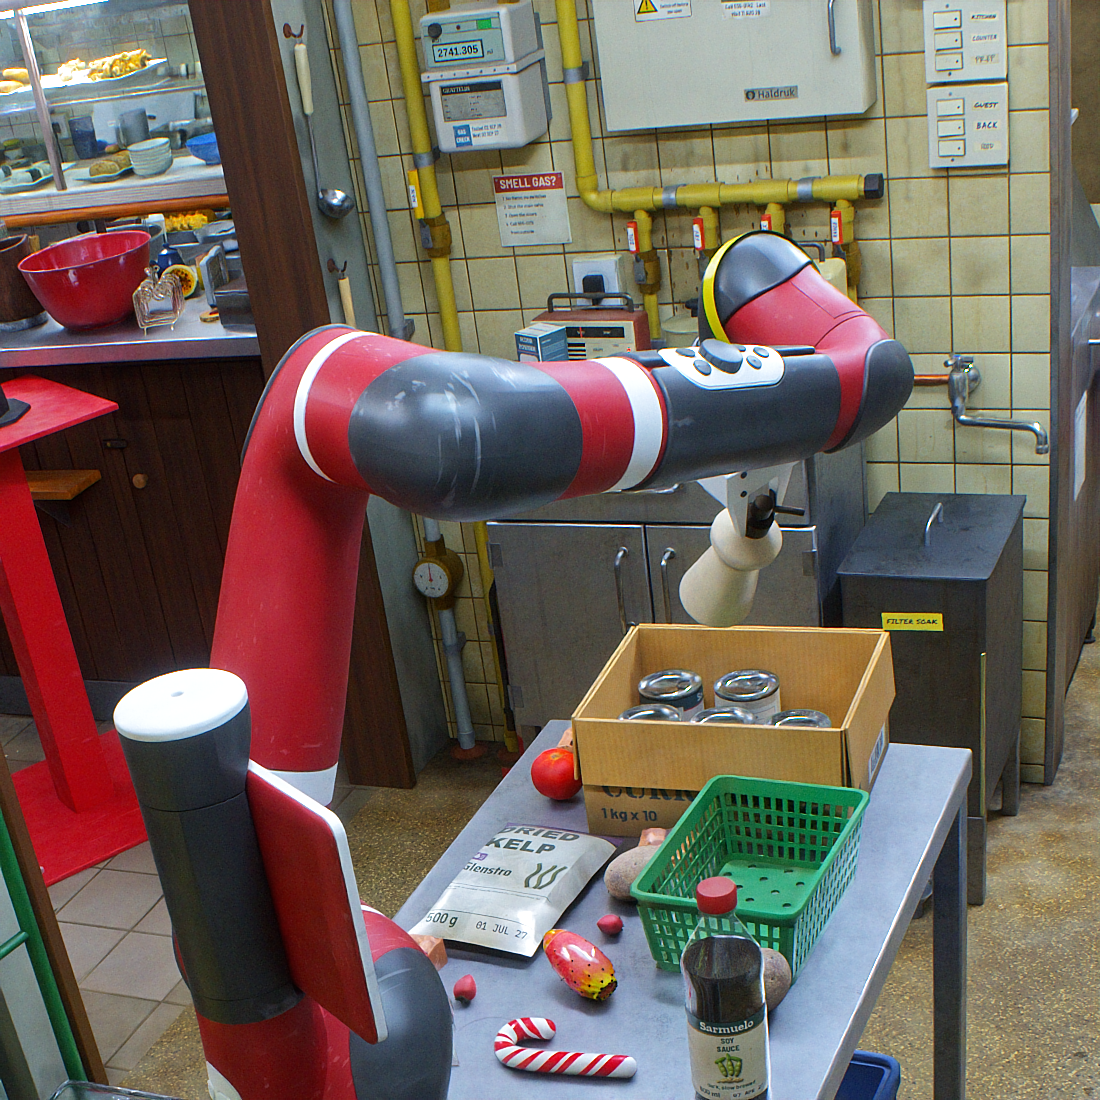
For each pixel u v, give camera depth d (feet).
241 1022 3.962
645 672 7.451
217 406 12.676
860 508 10.618
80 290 12.275
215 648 4.438
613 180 10.614
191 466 13.071
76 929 12.277
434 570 12.414
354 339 4.042
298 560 4.292
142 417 13.011
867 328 4.509
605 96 10.029
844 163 9.969
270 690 4.373
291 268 11.056
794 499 9.758
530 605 10.892
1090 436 11.714
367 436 3.874
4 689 15.196
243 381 12.464
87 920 12.346
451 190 11.098
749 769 6.596
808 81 9.499
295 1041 4.019
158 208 12.995
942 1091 7.939
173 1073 10.740
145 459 13.213
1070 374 10.441
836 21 9.258
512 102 10.142
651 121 9.998
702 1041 5.353
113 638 14.349
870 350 4.416
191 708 3.600
